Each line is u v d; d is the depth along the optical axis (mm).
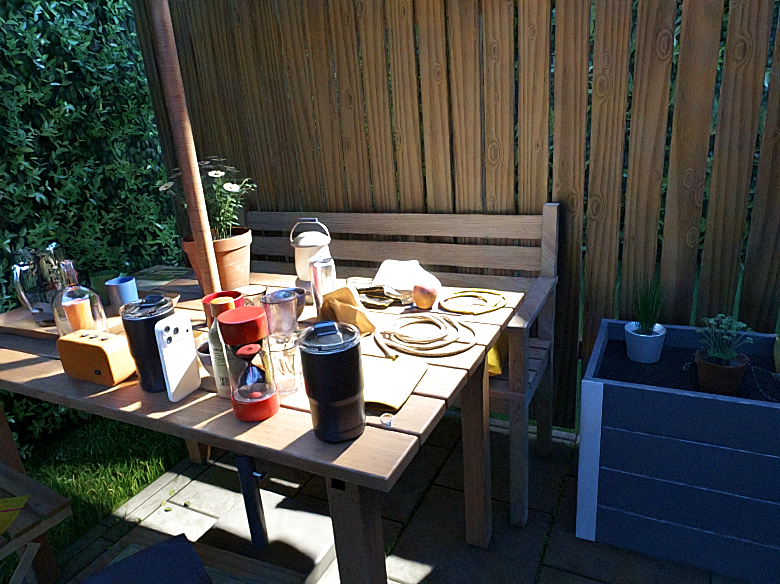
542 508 1644
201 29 2097
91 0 2195
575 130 1618
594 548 1484
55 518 1069
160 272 1787
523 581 1399
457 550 1514
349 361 745
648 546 1438
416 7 1712
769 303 1536
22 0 1975
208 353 1018
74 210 2128
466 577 1424
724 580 1357
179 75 1123
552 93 3835
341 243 2041
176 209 2469
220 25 2053
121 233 2459
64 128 2172
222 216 1468
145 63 2277
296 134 2057
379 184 1967
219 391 933
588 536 1509
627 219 1632
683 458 1320
